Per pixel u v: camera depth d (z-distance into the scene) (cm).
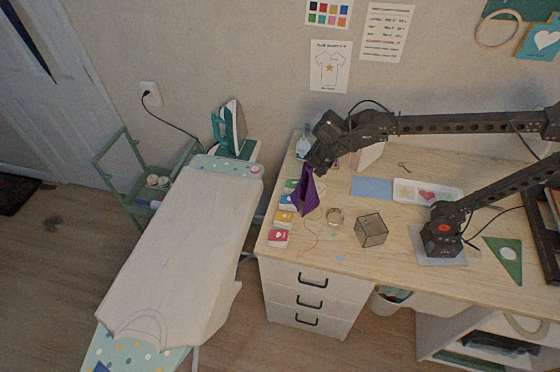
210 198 124.6
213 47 124.0
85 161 218.4
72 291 191.0
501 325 113.6
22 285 194.5
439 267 99.2
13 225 223.8
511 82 105.3
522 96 107.8
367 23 102.7
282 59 120.3
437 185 118.8
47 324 178.9
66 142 204.8
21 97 180.2
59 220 225.3
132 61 139.6
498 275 96.9
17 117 196.6
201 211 120.6
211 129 159.8
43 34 142.1
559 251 97.9
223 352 166.7
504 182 77.4
